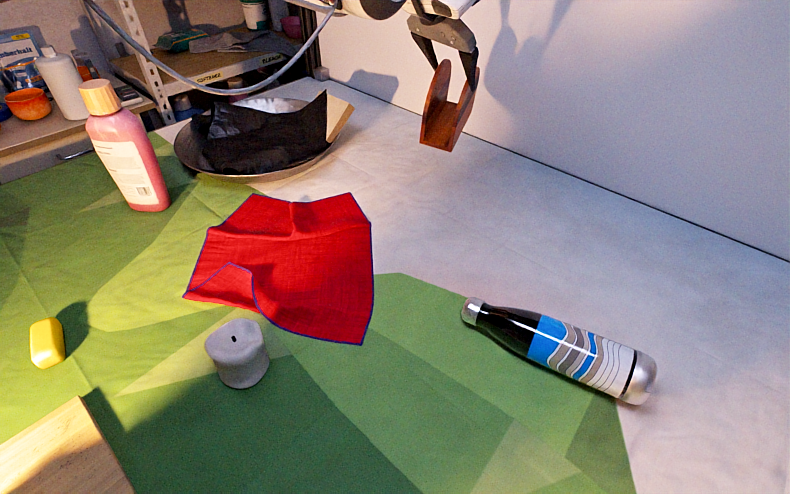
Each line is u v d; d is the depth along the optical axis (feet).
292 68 7.341
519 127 3.381
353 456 1.710
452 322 2.213
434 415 1.839
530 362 2.038
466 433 1.782
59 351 1.987
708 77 2.397
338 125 3.338
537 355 1.918
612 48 2.654
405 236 2.721
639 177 2.935
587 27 2.691
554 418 1.833
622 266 2.530
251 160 3.079
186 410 1.849
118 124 2.449
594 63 2.768
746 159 2.467
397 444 1.747
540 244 2.671
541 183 3.182
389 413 1.845
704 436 1.779
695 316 2.252
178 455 1.709
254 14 5.911
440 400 1.891
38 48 4.540
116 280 2.420
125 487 1.572
